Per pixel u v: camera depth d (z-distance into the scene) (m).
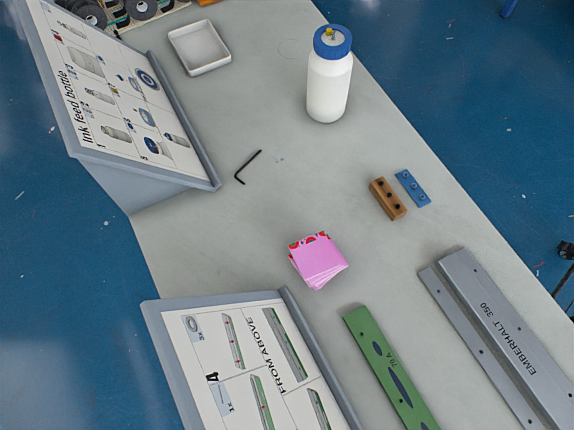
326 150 0.949
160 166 0.777
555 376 0.731
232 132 0.973
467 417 0.710
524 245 1.766
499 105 2.092
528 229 1.797
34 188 1.900
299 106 1.005
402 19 2.364
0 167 1.950
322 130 0.974
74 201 1.870
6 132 2.037
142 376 1.549
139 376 1.549
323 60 0.828
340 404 0.702
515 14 2.373
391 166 0.929
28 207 1.858
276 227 0.866
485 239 0.852
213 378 0.526
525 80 2.161
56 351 1.590
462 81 2.162
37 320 1.641
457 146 1.987
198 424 0.468
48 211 1.849
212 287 0.811
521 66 2.203
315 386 0.687
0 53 2.265
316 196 0.898
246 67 1.061
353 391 0.729
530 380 0.714
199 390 0.498
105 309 1.658
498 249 0.842
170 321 0.531
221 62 1.050
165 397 1.517
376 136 0.965
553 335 0.769
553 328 0.774
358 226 0.866
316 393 0.677
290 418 0.591
